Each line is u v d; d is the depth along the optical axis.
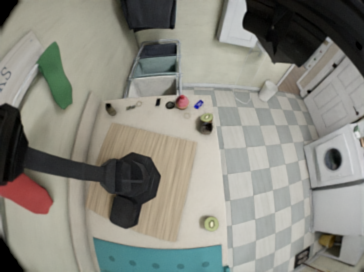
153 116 0.561
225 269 0.303
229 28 0.884
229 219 1.154
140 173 0.371
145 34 0.986
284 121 1.738
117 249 0.308
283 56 0.071
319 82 1.541
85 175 0.208
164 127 0.544
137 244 0.337
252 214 1.180
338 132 0.908
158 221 0.379
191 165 0.476
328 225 0.763
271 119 1.723
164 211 0.397
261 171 1.396
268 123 1.687
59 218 0.214
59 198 0.249
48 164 0.129
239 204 1.227
